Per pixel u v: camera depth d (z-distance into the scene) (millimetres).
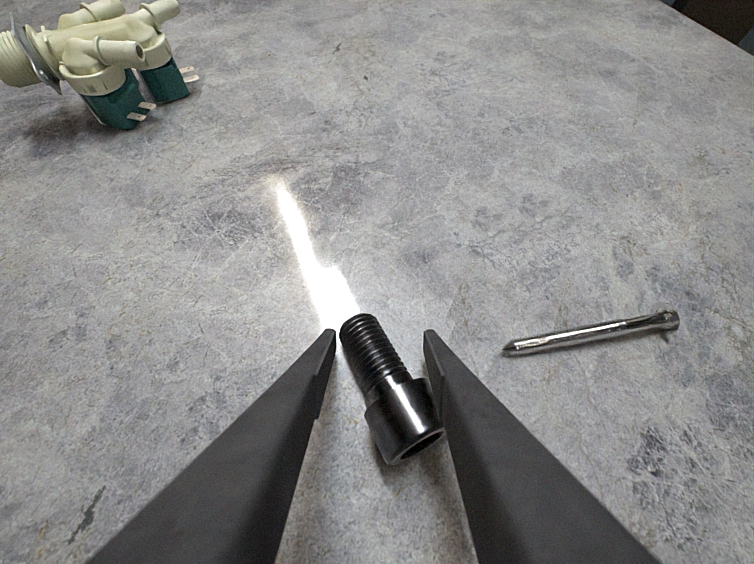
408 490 142
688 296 193
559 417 158
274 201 214
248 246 197
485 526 67
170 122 245
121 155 227
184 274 186
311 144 240
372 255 197
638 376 169
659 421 159
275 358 166
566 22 341
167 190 214
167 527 53
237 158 230
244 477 64
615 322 172
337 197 217
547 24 337
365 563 130
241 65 282
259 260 192
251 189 218
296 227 205
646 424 158
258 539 61
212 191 216
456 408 94
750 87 298
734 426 160
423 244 203
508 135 254
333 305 181
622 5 364
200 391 157
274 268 190
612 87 289
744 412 163
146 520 54
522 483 63
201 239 198
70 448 144
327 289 185
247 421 82
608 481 146
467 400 93
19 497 135
